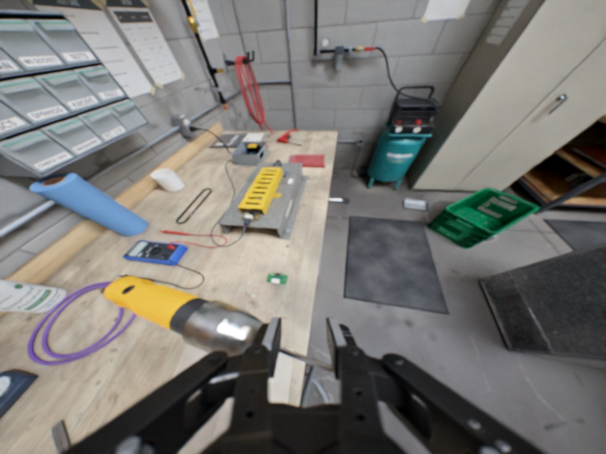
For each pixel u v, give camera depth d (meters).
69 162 0.466
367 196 1.971
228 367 0.090
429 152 1.684
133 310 0.196
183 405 0.070
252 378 0.073
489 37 1.137
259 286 0.488
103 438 0.055
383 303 1.208
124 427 0.058
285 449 0.053
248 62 1.197
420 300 1.208
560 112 1.188
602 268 0.720
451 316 1.141
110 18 0.628
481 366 0.972
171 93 0.887
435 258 1.421
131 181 0.762
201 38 1.019
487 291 1.193
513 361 0.979
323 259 1.471
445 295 1.229
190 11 0.933
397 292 1.252
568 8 0.843
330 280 1.347
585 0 0.819
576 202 1.544
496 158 1.520
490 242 1.491
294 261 0.534
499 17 1.079
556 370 0.945
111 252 0.596
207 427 0.318
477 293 1.226
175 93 0.909
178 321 0.171
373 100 1.636
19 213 0.495
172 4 0.835
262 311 0.444
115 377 0.373
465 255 1.424
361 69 1.459
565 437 0.797
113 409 0.341
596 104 1.127
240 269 0.527
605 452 0.764
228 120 1.369
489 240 1.505
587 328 0.731
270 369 0.100
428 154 1.698
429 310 1.164
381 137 1.626
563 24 0.884
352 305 1.219
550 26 0.895
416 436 0.072
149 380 0.367
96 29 0.595
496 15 1.105
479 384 0.925
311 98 1.694
